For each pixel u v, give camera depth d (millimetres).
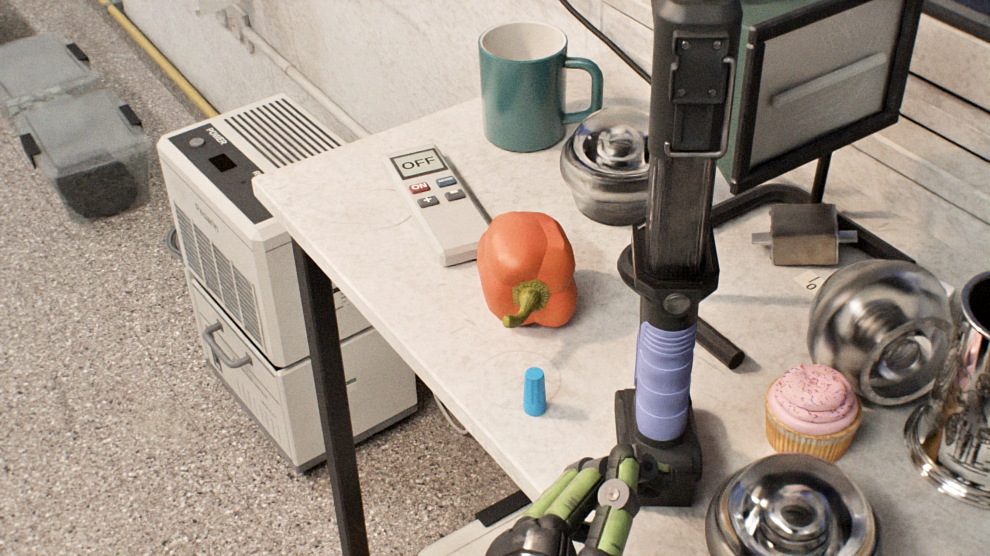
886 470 769
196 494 1884
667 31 552
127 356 2145
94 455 1955
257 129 1802
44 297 2282
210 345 1869
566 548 577
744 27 730
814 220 929
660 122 583
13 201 2541
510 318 831
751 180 793
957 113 965
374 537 1810
